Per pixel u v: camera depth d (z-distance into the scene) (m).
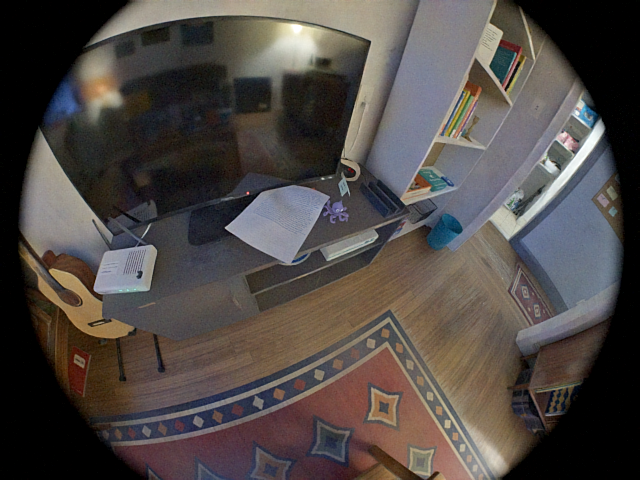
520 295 1.133
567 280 0.962
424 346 0.828
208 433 0.430
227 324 0.694
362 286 1.016
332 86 0.353
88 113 0.131
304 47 0.257
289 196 0.610
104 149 0.194
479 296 1.080
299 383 0.656
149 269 0.344
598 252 0.615
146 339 0.600
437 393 0.657
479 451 0.395
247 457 0.401
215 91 0.255
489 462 0.326
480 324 0.936
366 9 0.317
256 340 0.748
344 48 0.284
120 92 0.151
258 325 0.793
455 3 0.212
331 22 0.335
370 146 0.838
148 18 0.136
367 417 0.583
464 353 0.806
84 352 0.398
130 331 0.481
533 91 0.450
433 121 0.500
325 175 0.582
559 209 0.991
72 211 0.300
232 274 0.410
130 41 0.103
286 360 0.716
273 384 0.635
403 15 0.349
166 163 0.302
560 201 0.959
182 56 0.175
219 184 0.418
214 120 0.297
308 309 0.888
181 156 0.312
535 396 0.425
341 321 0.873
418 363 0.763
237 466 0.362
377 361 0.759
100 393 0.330
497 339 0.866
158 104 0.212
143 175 0.285
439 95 0.439
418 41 0.389
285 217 0.542
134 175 0.271
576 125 0.913
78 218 0.329
